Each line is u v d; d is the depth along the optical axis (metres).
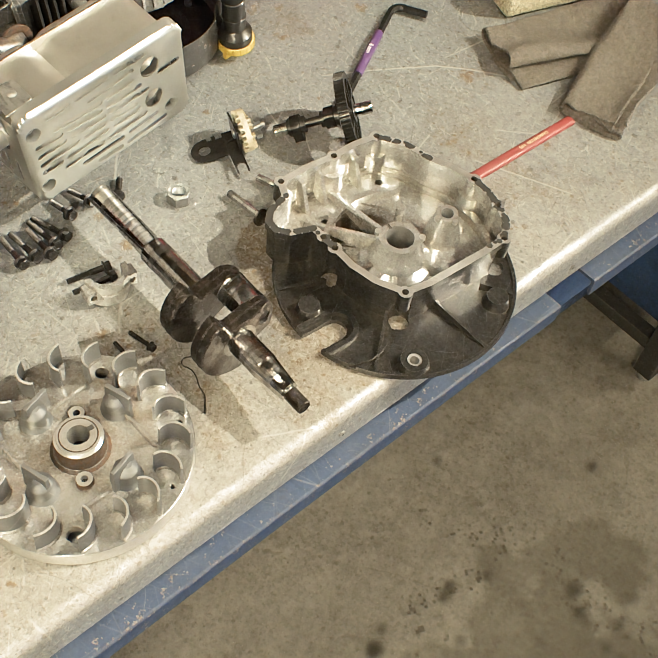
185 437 0.829
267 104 1.099
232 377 0.895
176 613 1.693
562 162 1.084
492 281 0.975
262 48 1.150
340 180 1.009
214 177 1.032
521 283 0.986
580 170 1.079
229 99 1.099
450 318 0.942
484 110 1.121
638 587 1.786
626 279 1.978
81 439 0.838
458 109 1.118
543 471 1.901
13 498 0.797
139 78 0.928
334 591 1.735
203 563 0.853
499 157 1.071
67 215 0.973
